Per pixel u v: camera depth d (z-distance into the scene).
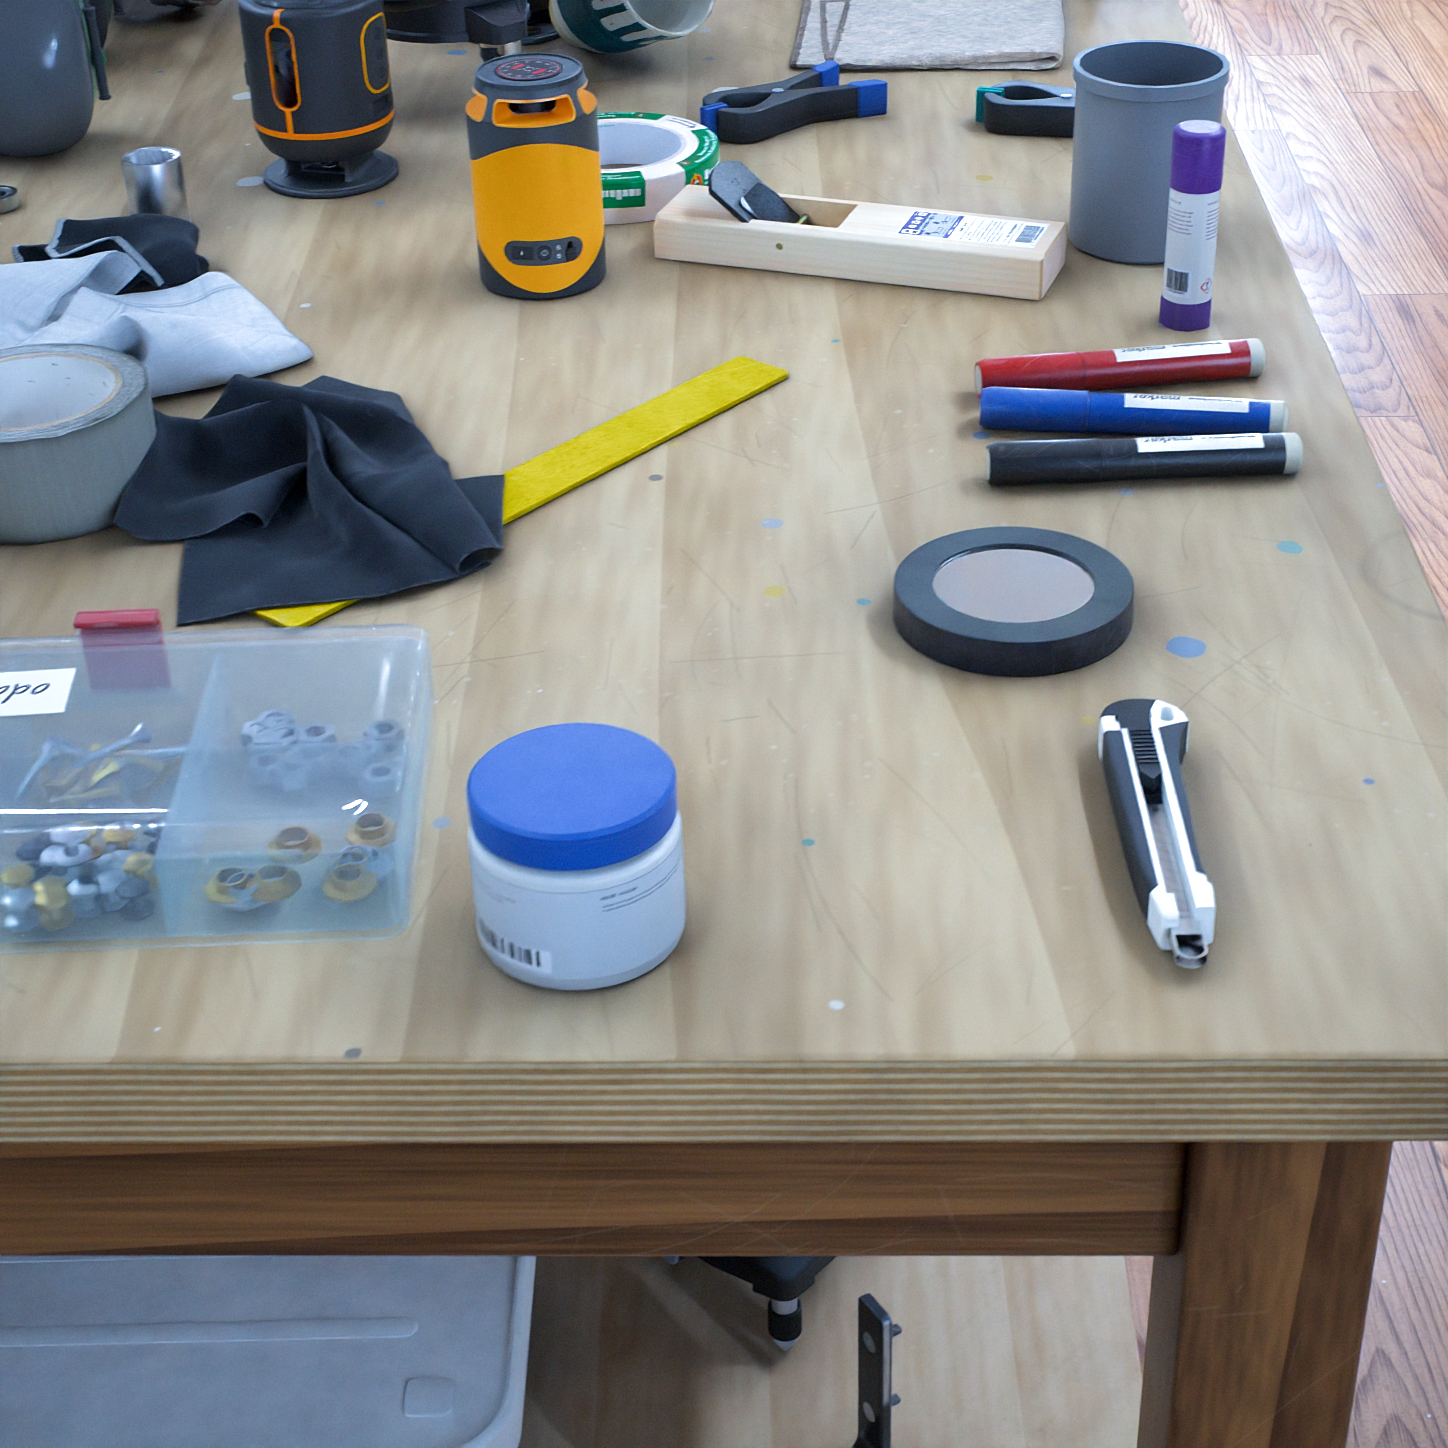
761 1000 0.779
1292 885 0.823
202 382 1.174
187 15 1.714
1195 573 1.004
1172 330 1.211
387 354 1.213
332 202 1.395
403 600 1.004
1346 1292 0.884
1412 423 3.071
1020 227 1.266
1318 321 3.345
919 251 1.255
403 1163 0.880
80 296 1.225
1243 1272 0.880
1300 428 1.115
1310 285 3.451
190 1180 0.887
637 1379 1.455
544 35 1.638
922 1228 0.889
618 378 1.182
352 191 1.401
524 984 0.789
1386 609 0.975
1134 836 0.823
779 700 0.931
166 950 0.810
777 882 0.832
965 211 1.355
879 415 1.139
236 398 1.147
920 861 0.840
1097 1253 0.894
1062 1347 1.466
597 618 0.987
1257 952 0.793
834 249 1.270
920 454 1.103
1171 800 0.840
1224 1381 0.910
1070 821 0.858
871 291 1.263
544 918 0.769
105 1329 1.158
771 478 1.087
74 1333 1.157
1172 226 1.188
